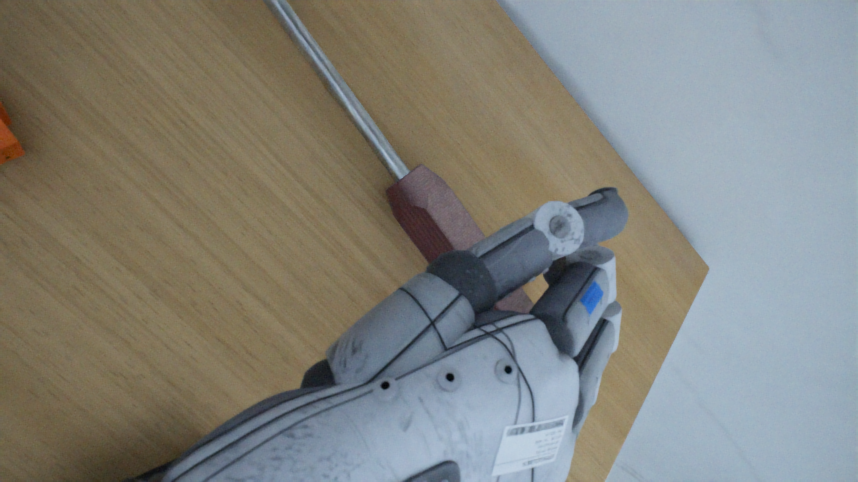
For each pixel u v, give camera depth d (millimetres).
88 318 189
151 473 182
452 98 281
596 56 314
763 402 446
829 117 263
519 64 308
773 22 249
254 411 122
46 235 188
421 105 271
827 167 280
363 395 123
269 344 215
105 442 185
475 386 128
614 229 168
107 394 187
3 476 171
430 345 132
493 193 282
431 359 131
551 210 160
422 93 273
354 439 116
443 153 272
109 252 195
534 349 136
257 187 225
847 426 407
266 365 213
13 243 183
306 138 239
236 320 211
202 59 224
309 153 238
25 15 197
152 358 196
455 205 236
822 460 454
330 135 245
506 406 130
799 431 445
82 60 203
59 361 183
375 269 243
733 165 311
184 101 217
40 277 185
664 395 529
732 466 547
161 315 199
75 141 197
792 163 290
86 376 186
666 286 331
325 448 113
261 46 237
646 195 338
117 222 198
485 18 302
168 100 215
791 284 346
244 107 228
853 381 372
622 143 346
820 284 333
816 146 276
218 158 219
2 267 180
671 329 326
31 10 198
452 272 146
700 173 327
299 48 230
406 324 133
